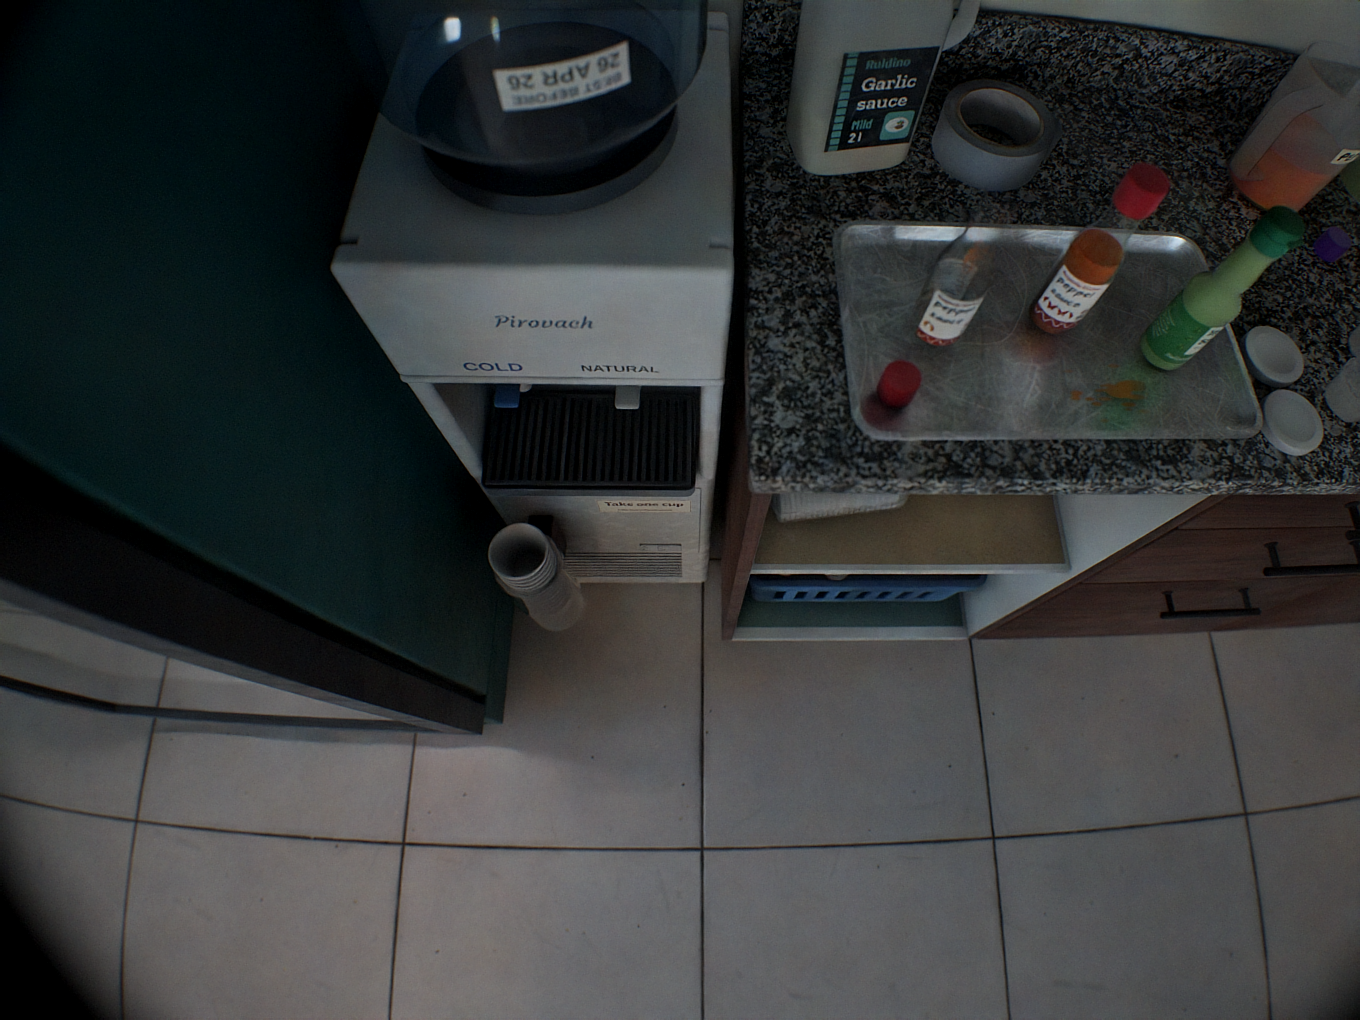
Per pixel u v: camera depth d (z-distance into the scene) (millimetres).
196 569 483
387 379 789
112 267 382
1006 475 582
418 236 568
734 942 1189
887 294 648
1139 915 1224
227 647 499
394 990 1124
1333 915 1219
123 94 377
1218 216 717
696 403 980
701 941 1187
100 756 1238
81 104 344
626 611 1417
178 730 1272
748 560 847
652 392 953
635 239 577
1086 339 639
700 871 1234
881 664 1398
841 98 618
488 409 935
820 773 1311
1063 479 583
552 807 1265
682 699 1354
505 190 566
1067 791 1313
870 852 1259
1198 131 772
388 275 561
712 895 1219
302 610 622
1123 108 778
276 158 551
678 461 912
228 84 479
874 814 1286
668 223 585
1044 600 1057
